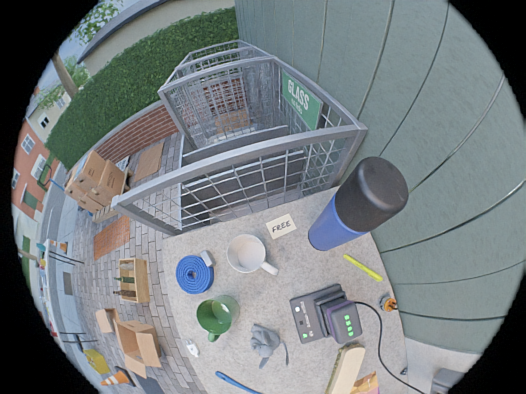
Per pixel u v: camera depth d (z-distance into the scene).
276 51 0.528
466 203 0.101
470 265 0.083
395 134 0.211
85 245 1.054
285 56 0.471
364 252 0.336
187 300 0.295
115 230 1.183
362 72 0.212
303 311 0.270
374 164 0.135
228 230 0.379
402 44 0.100
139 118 1.359
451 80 0.063
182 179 0.232
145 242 1.135
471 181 0.088
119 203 0.207
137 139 1.586
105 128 1.222
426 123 0.139
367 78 0.210
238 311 0.269
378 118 0.238
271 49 0.555
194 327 0.262
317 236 0.283
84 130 0.963
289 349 0.240
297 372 0.204
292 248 0.354
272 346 0.208
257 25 0.554
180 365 0.612
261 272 0.330
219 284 0.317
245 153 0.235
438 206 0.158
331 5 0.147
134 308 0.819
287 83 0.482
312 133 0.249
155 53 0.879
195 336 0.249
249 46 0.715
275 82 0.617
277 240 0.364
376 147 0.275
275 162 0.595
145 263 1.024
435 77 0.085
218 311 0.282
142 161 1.609
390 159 0.244
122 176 1.339
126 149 1.600
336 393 0.135
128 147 1.595
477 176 0.076
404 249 0.248
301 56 0.382
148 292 0.912
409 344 0.175
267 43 0.568
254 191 0.741
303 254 0.346
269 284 0.317
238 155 0.233
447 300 0.116
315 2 0.167
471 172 0.086
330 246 0.275
